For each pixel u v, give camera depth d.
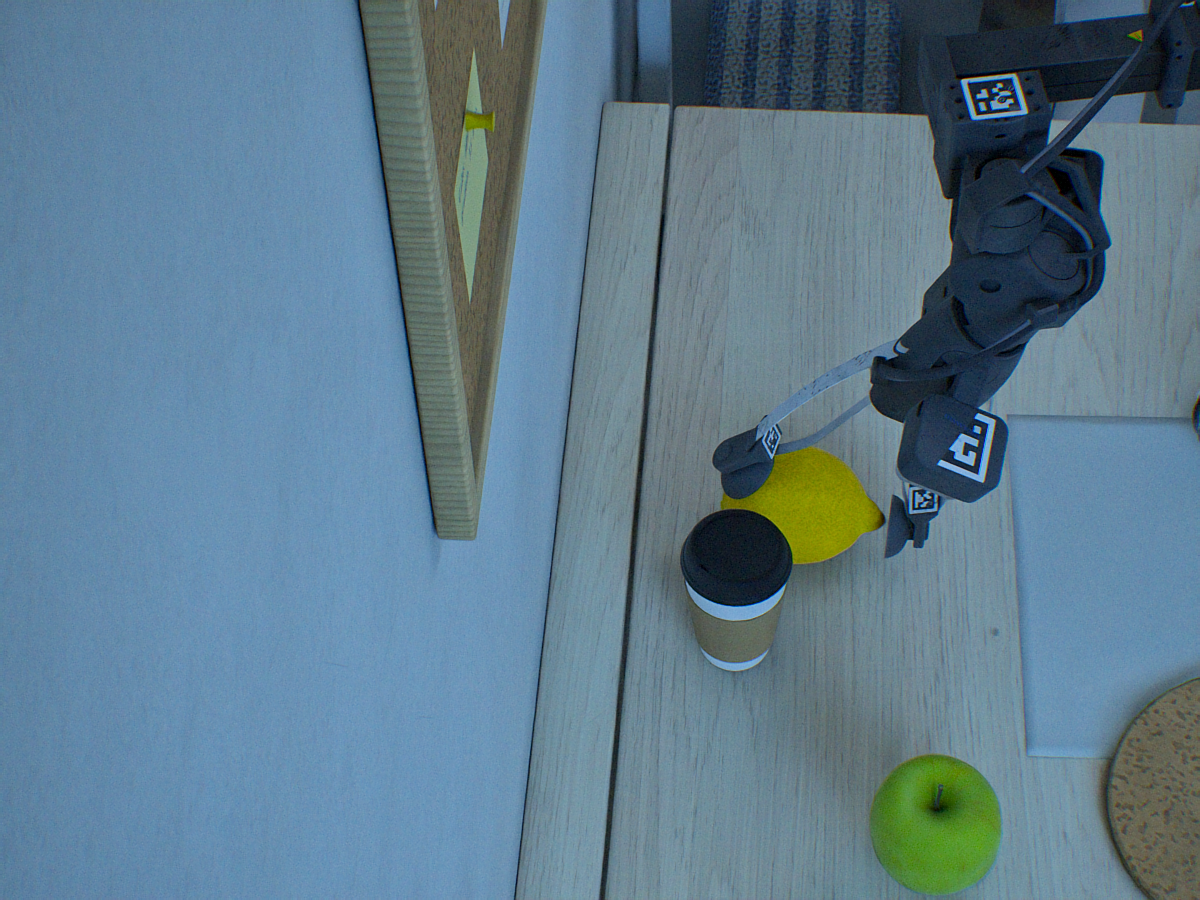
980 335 1.424
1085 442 1.696
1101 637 1.606
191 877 0.668
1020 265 1.376
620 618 1.625
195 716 0.664
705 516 1.670
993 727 1.570
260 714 0.748
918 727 1.572
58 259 0.522
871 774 1.553
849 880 1.512
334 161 0.825
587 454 1.703
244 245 0.697
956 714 1.576
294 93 0.755
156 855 0.629
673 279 1.791
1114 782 1.532
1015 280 1.384
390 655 0.991
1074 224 1.350
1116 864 1.513
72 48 0.526
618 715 1.612
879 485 1.681
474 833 1.298
